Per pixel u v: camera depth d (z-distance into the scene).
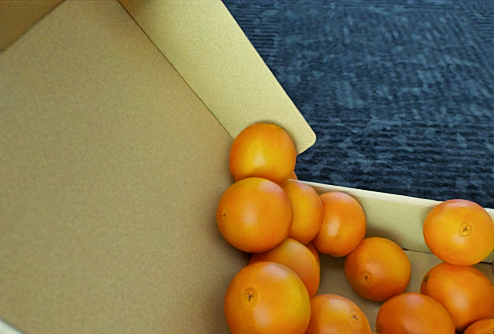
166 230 0.395
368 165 0.744
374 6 1.212
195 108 0.496
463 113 0.855
